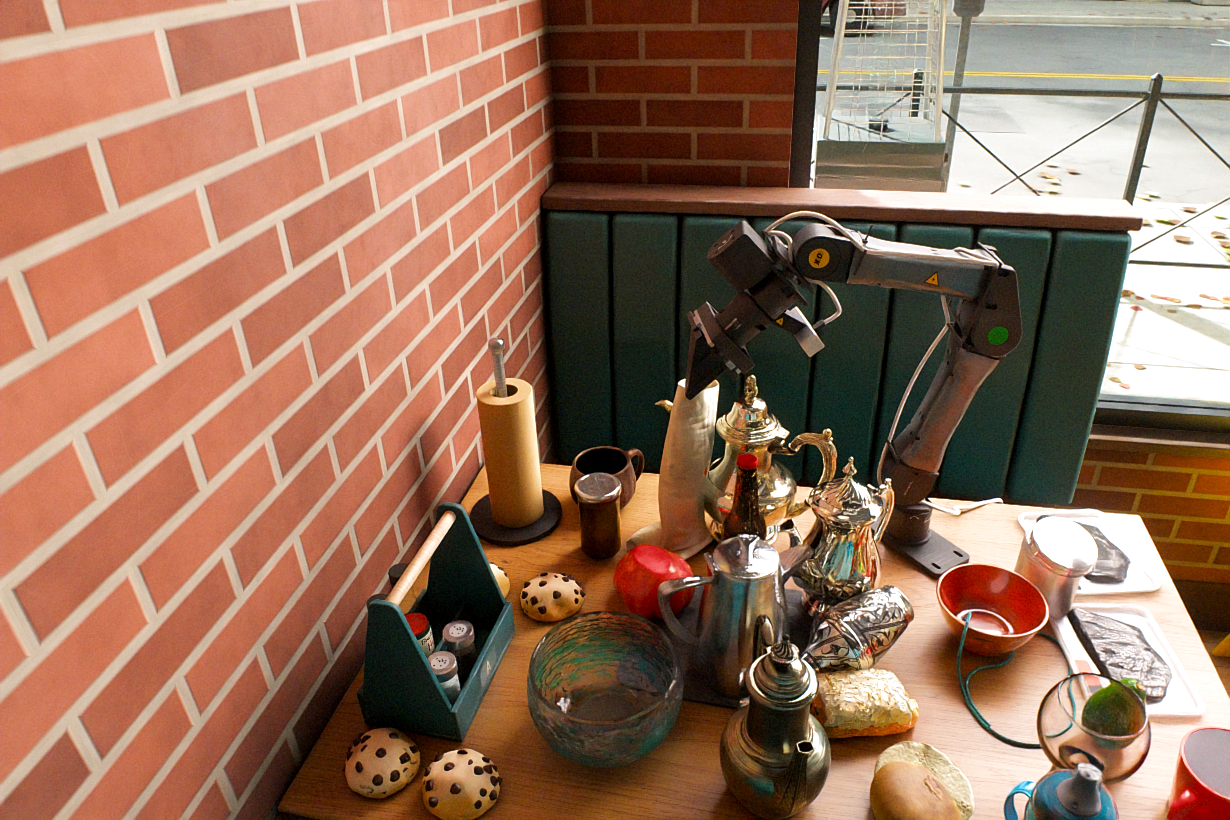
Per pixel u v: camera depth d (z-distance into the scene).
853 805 0.918
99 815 0.686
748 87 1.703
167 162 0.716
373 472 1.130
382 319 1.124
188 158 0.740
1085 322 1.616
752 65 1.681
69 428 0.635
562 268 1.794
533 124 1.680
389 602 0.919
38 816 0.624
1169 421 1.905
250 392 0.856
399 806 0.935
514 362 1.676
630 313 1.800
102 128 0.643
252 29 0.811
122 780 0.711
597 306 1.809
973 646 1.074
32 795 0.618
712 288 1.744
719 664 1.033
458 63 1.300
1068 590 1.118
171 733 0.770
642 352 1.828
